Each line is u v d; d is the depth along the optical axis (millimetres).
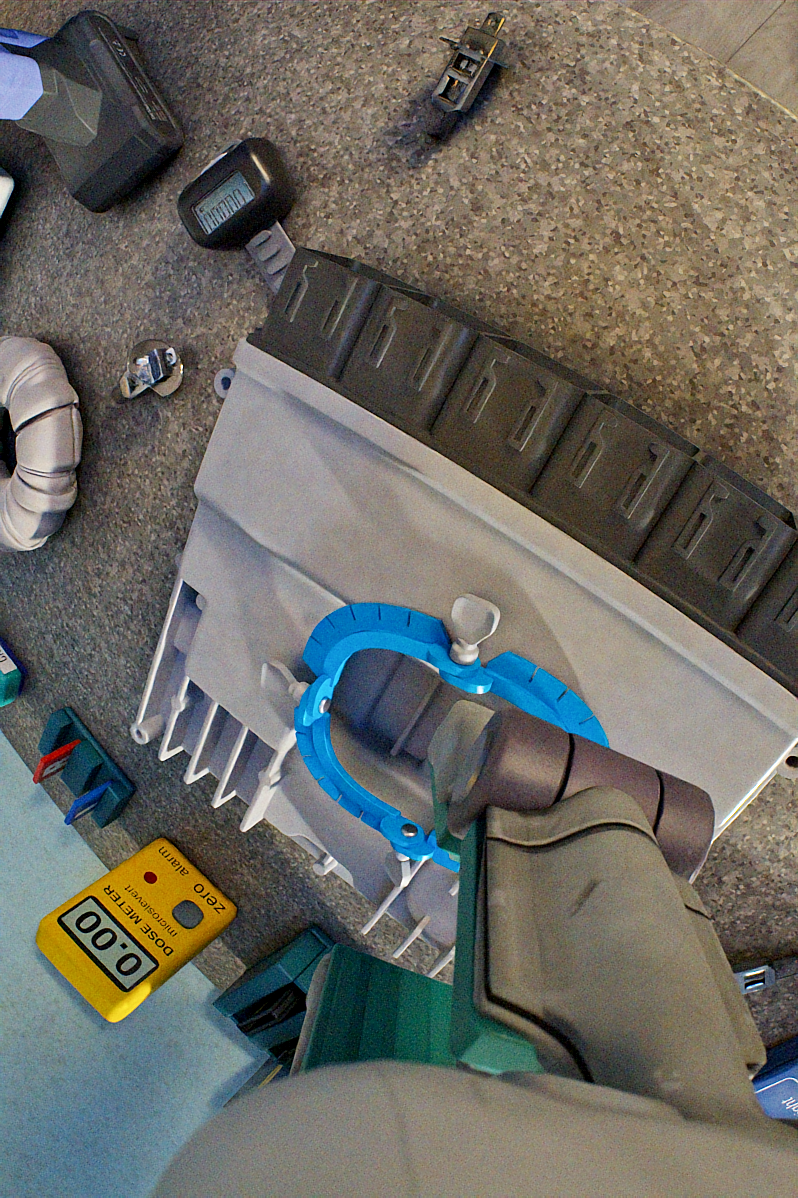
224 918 339
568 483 174
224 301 253
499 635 195
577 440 170
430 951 298
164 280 263
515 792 68
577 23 164
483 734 76
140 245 264
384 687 254
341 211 222
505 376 173
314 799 270
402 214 213
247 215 219
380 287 184
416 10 184
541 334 206
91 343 291
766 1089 218
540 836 62
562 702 187
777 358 175
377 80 200
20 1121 266
